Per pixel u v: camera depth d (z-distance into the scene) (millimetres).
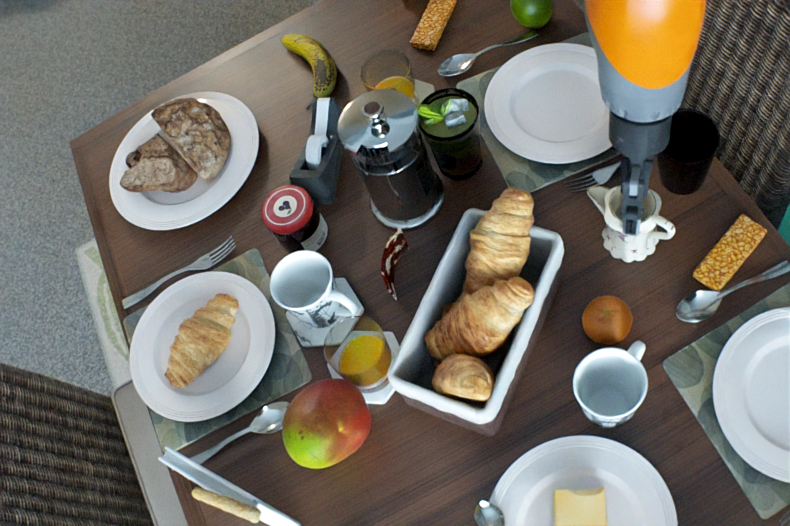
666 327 1031
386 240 1185
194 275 1201
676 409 979
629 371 951
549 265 998
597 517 889
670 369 999
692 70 1303
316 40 1408
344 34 1399
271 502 1038
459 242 1054
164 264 1254
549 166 1177
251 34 2554
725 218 1082
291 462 1058
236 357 1136
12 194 2477
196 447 1097
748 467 919
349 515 1008
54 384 1374
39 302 2244
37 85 2702
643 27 786
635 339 1033
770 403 942
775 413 935
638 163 941
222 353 1144
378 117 1024
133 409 1446
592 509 895
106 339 2127
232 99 1357
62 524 1180
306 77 1371
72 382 2093
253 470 1064
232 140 1320
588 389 987
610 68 857
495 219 1003
